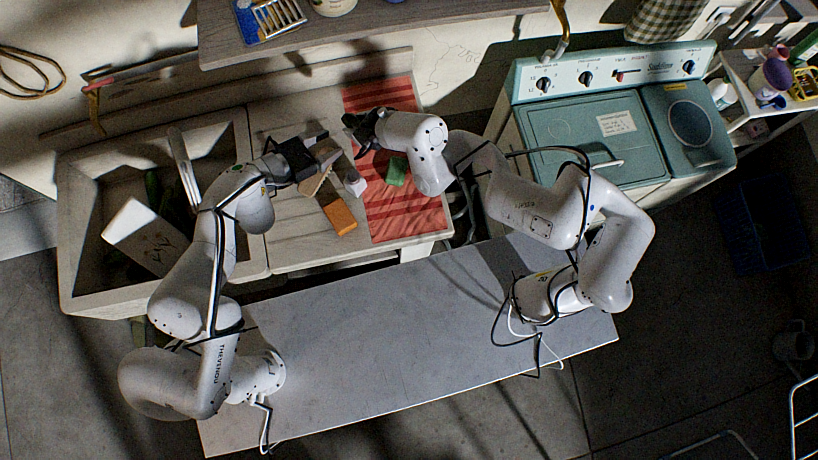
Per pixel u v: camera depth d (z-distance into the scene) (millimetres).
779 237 2104
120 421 1898
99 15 879
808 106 1459
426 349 1240
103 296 1205
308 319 1250
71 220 1271
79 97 1119
